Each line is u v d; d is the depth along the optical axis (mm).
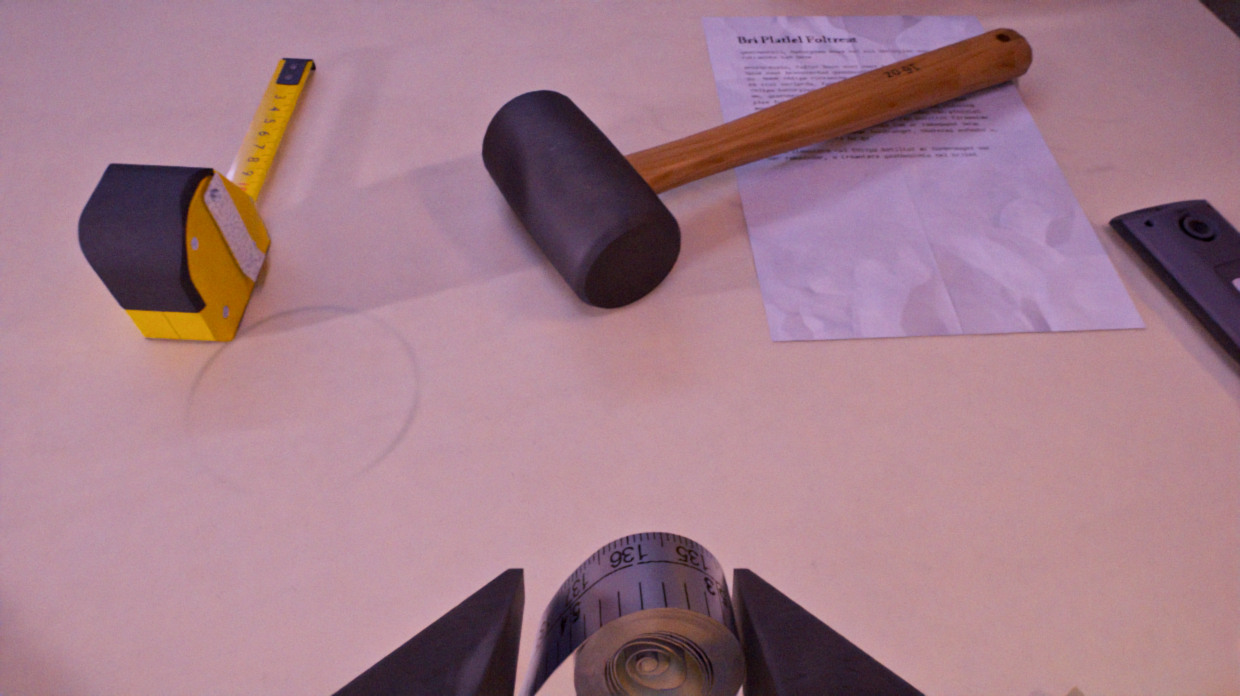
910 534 318
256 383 346
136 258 313
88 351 352
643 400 349
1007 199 426
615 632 110
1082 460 340
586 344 364
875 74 433
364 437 334
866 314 379
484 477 325
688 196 420
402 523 313
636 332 369
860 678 94
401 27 494
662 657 117
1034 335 377
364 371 352
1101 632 299
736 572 128
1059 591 307
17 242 386
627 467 330
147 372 347
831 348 368
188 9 497
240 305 362
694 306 379
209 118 441
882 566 310
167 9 496
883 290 387
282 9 500
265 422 336
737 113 458
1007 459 339
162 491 317
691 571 116
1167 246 387
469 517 315
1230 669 293
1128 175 442
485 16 503
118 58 467
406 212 406
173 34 482
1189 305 379
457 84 465
